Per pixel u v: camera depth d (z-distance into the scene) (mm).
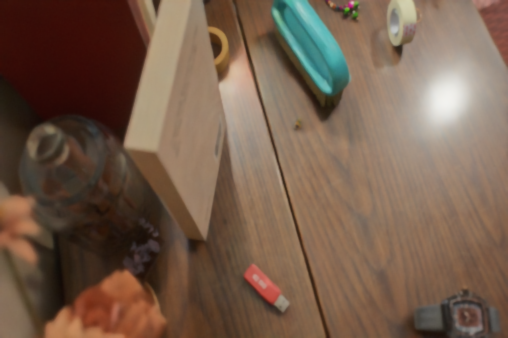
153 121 297
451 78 582
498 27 873
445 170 534
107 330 241
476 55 595
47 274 509
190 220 433
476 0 816
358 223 511
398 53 596
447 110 564
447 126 556
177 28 325
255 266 485
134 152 297
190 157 385
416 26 613
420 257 496
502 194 523
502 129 554
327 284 486
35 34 389
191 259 497
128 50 442
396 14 588
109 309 251
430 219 512
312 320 472
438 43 602
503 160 539
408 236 505
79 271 493
